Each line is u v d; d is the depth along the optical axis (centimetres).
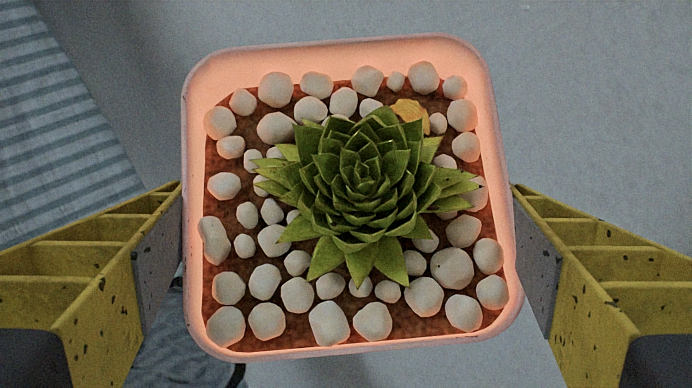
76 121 48.9
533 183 40.1
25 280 10.0
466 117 15.7
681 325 10.3
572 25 33.5
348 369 71.1
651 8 30.1
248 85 16.8
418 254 14.5
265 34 54.9
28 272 11.5
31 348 8.1
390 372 64.3
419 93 16.7
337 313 13.7
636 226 35.9
